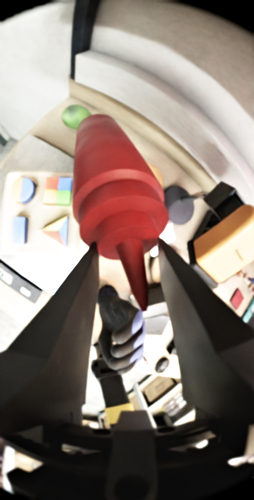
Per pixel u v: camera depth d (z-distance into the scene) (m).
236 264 0.164
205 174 0.339
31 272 0.306
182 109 0.179
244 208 0.140
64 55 0.130
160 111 0.212
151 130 0.308
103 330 0.291
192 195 0.333
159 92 0.166
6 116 0.552
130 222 0.064
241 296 0.513
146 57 0.112
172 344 0.460
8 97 0.343
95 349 0.398
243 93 0.088
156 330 0.430
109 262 0.387
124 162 0.068
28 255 0.299
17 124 0.636
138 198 0.062
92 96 0.264
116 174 0.066
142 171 0.068
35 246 0.286
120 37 0.070
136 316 0.223
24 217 0.270
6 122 0.646
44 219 0.284
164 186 0.385
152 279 0.418
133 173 0.067
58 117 0.295
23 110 0.452
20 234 0.252
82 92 0.256
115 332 0.181
